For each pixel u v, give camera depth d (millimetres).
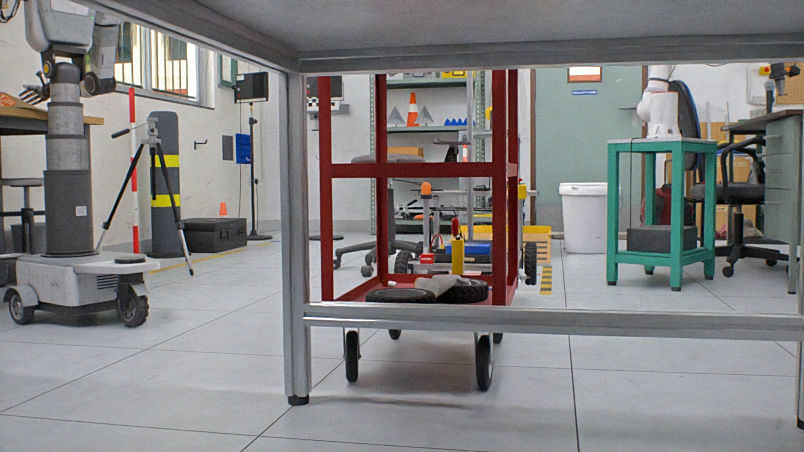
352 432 1415
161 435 1399
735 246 3642
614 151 3182
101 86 2850
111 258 2481
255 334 2297
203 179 5424
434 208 2768
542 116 6081
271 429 1433
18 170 3512
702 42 1370
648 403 1571
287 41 1416
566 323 1466
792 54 1339
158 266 2417
